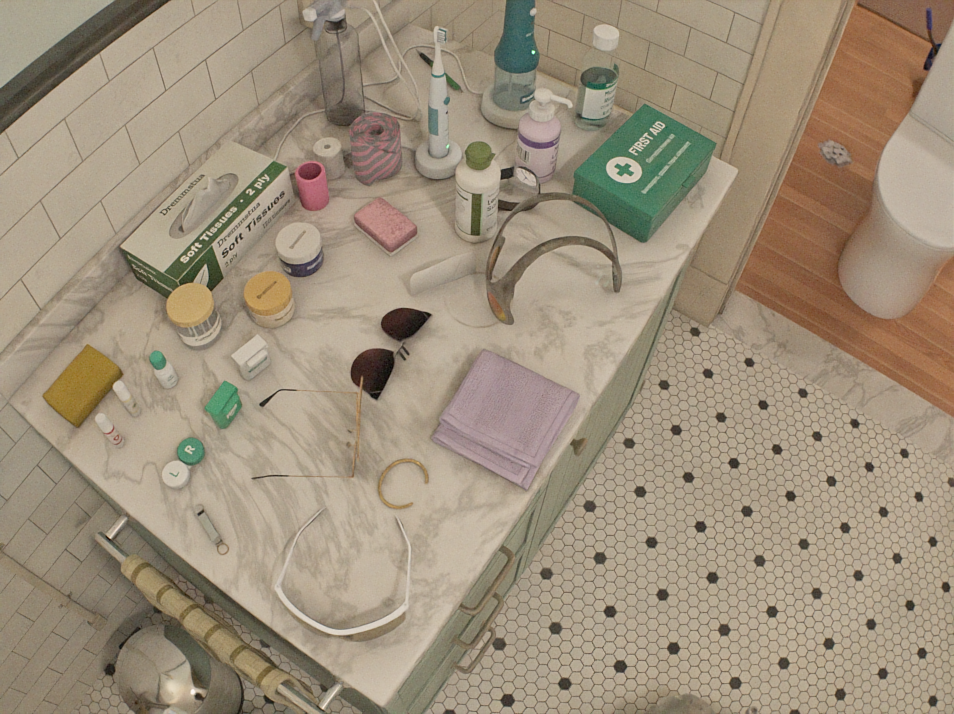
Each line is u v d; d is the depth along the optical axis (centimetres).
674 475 187.6
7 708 129.3
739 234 178.4
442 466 94.9
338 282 108.3
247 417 97.6
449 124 124.6
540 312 106.4
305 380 100.4
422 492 93.2
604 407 142.3
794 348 206.2
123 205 103.6
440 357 102.6
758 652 165.0
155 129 101.6
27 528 115.6
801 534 179.7
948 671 160.1
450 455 95.7
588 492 185.2
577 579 174.3
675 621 169.2
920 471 188.0
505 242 112.4
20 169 83.9
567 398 96.4
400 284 108.3
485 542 90.2
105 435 95.6
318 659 82.7
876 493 185.0
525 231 113.5
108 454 94.3
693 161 113.4
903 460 189.7
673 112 164.5
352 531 90.5
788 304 214.2
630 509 183.1
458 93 128.6
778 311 212.9
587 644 166.6
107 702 155.1
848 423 195.2
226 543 89.1
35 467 111.6
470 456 94.4
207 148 113.4
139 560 98.4
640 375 171.8
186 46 98.0
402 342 101.9
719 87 152.3
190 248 101.6
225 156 110.4
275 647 151.3
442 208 115.4
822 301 215.2
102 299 106.3
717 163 122.0
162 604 96.2
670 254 112.1
